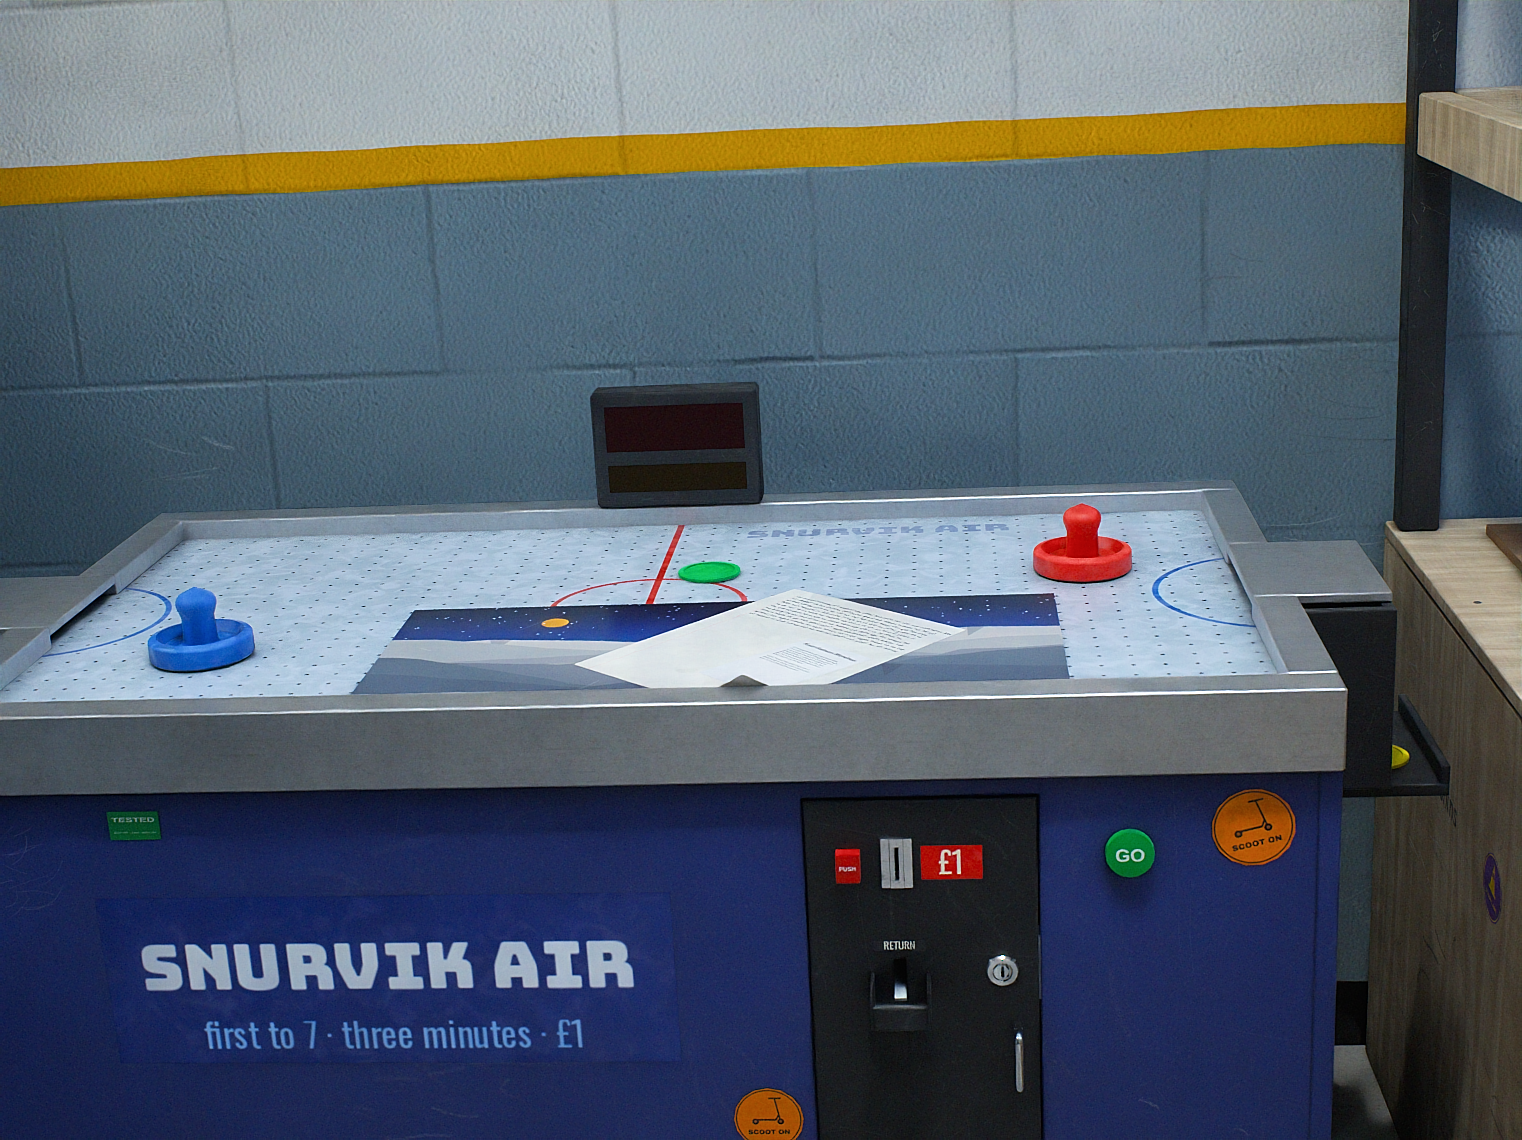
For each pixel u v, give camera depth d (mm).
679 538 2258
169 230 2505
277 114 2455
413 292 2503
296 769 1748
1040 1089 1897
